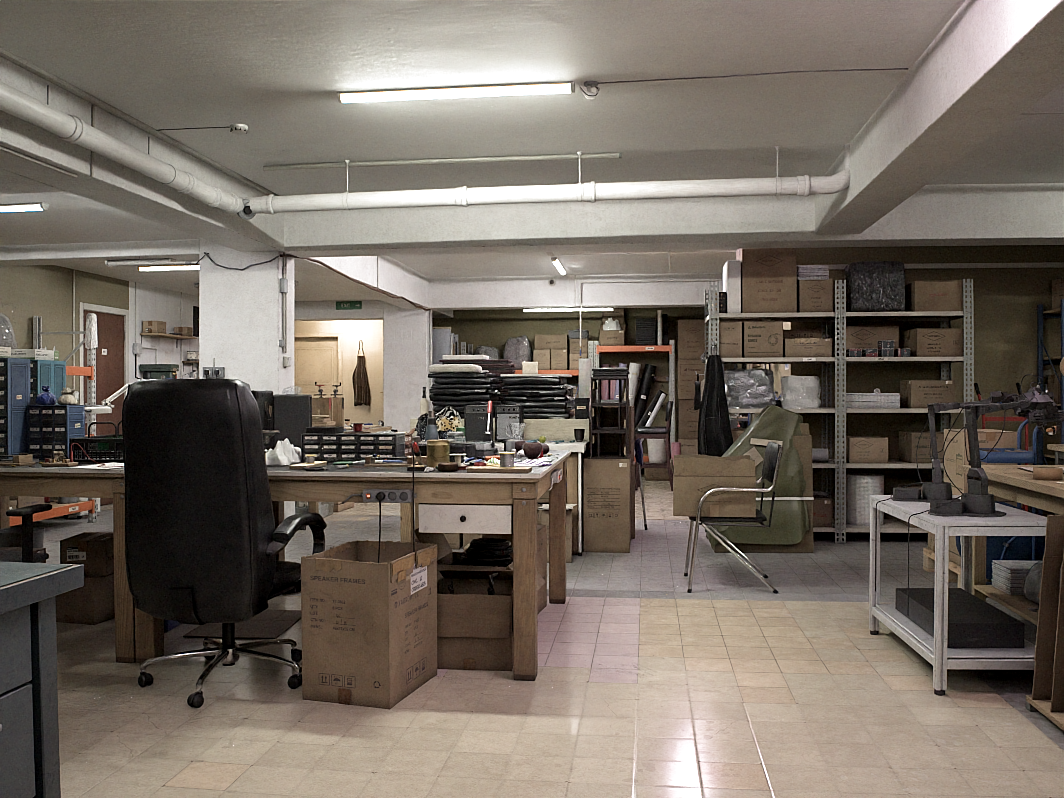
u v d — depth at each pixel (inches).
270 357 289.94
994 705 135.40
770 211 273.31
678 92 186.50
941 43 152.50
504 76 177.04
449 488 151.90
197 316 464.49
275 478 154.21
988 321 303.25
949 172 252.41
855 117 202.53
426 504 152.55
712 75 176.25
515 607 150.28
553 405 294.93
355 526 326.24
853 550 272.76
